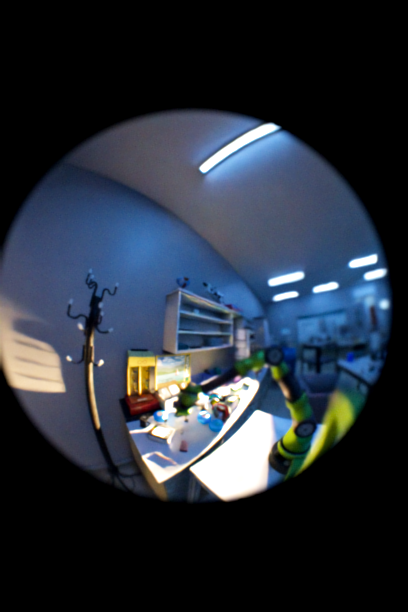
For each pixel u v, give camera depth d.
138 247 0.828
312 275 2.122
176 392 0.632
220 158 0.464
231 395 0.681
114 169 0.455
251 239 1.600
